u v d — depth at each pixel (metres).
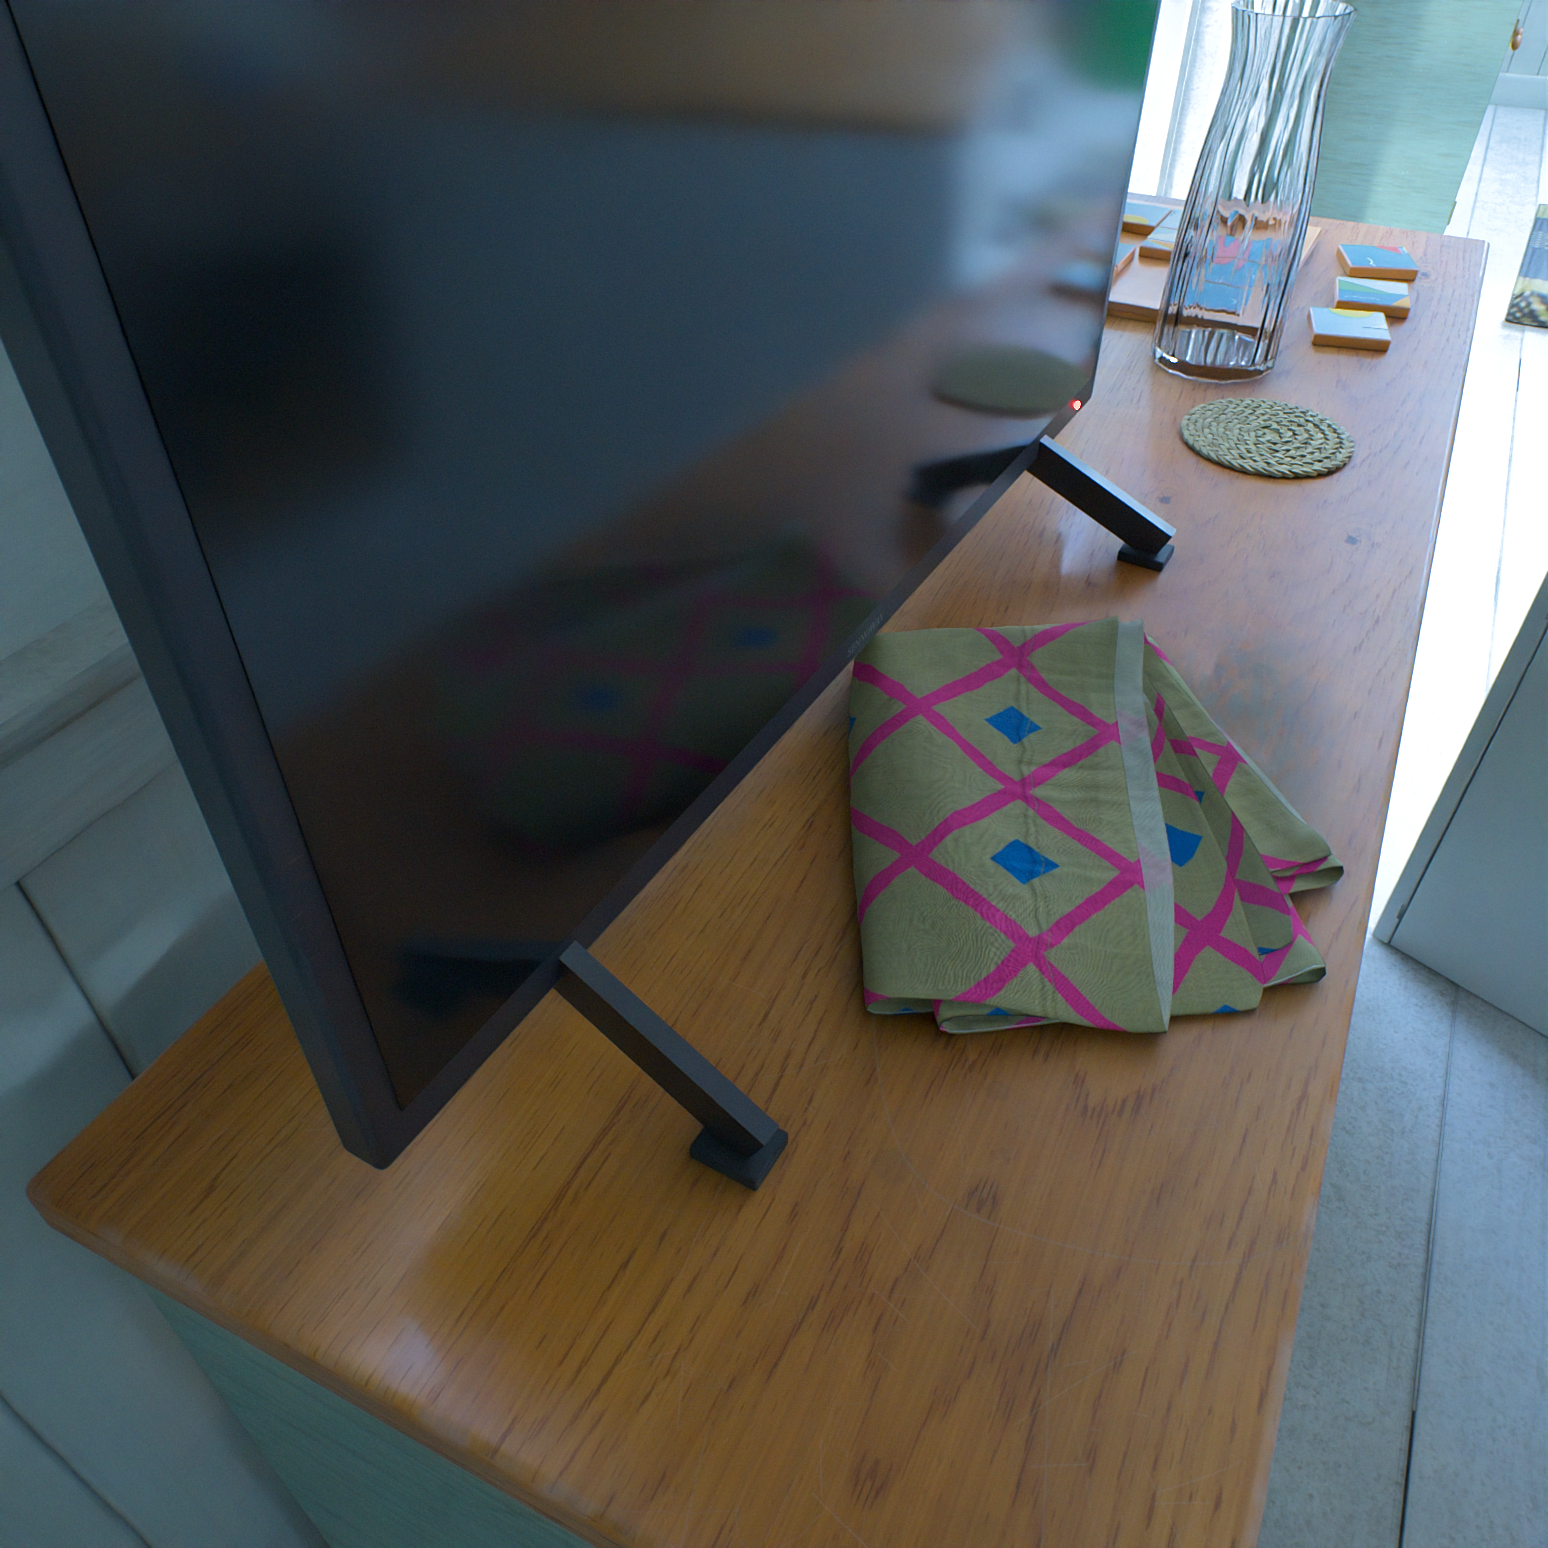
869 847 0.458
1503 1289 1.108
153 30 0.173
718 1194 0.367
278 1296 0.344
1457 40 2.525
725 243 0.315
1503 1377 1.050
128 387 0.189
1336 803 0.496
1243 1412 0.321
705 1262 0.351
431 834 0.291
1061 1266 0.351
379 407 0.233
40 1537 0.480
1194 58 2.398
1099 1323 0.338
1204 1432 0.317
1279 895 0.433
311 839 0.256
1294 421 0.748
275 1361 0.408
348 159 0.208
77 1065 0.427
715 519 0.359
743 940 0.442
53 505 0.366
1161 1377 0.327
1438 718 1.723
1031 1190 0.368
